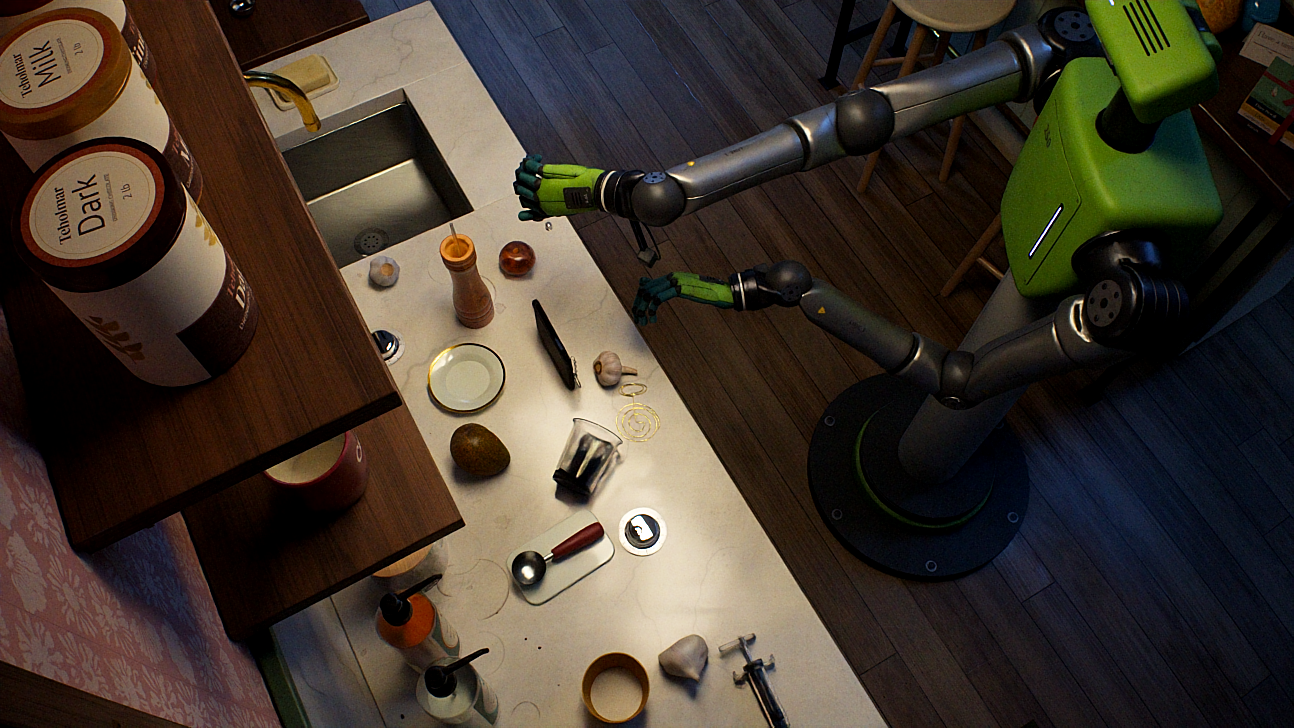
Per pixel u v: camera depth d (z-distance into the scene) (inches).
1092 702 88.98
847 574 94.08
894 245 110.86
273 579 36.26
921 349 61.31
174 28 33.11
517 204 69.35
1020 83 57.29
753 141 54.67
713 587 57.41
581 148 116.48
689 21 125.67
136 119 26.01
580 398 62.70
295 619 45.01
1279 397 102.92
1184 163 50.90
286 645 40.88
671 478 60.36
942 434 83.40
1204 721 88.10
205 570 36.88
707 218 112.24
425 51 75.56
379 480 38.01
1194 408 102.26
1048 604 93.01
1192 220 49.86
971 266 102.03
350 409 26.91
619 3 126.92
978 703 88.94
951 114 57.19
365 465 36.96
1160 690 89.42
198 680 30.05
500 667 55.28
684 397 102.16
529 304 65.74
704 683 55.01
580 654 55.64
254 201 29.94
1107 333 50.03
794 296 59.26
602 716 54.18
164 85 31.97
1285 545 95.62
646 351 64.26
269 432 26.59
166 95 31.78
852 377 103.42
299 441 26.72
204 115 31.41
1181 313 49.27
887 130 55.93
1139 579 94.12
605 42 123.92
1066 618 92.43
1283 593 93.43
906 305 107.40
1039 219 56.51
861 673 90.03
